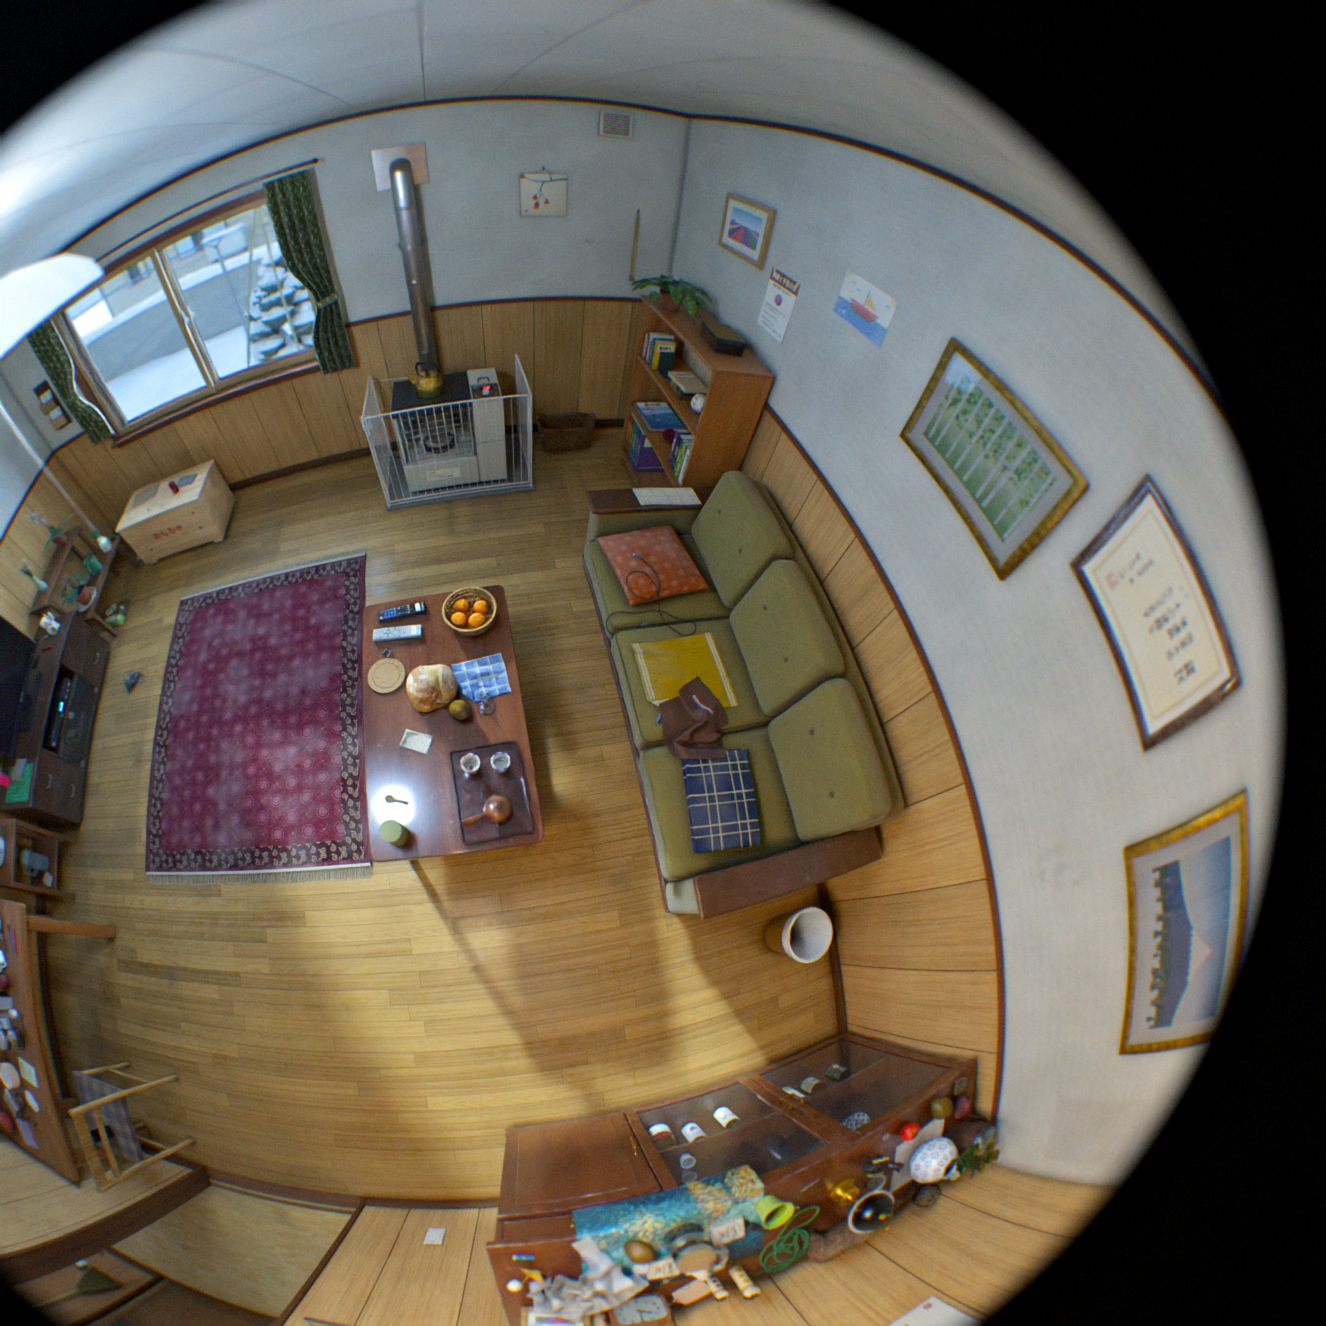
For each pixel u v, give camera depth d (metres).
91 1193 0.642
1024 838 0.774
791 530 1.817
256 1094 1.554
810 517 1.659
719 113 0.744
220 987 1.769
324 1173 1.395
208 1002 1.732
